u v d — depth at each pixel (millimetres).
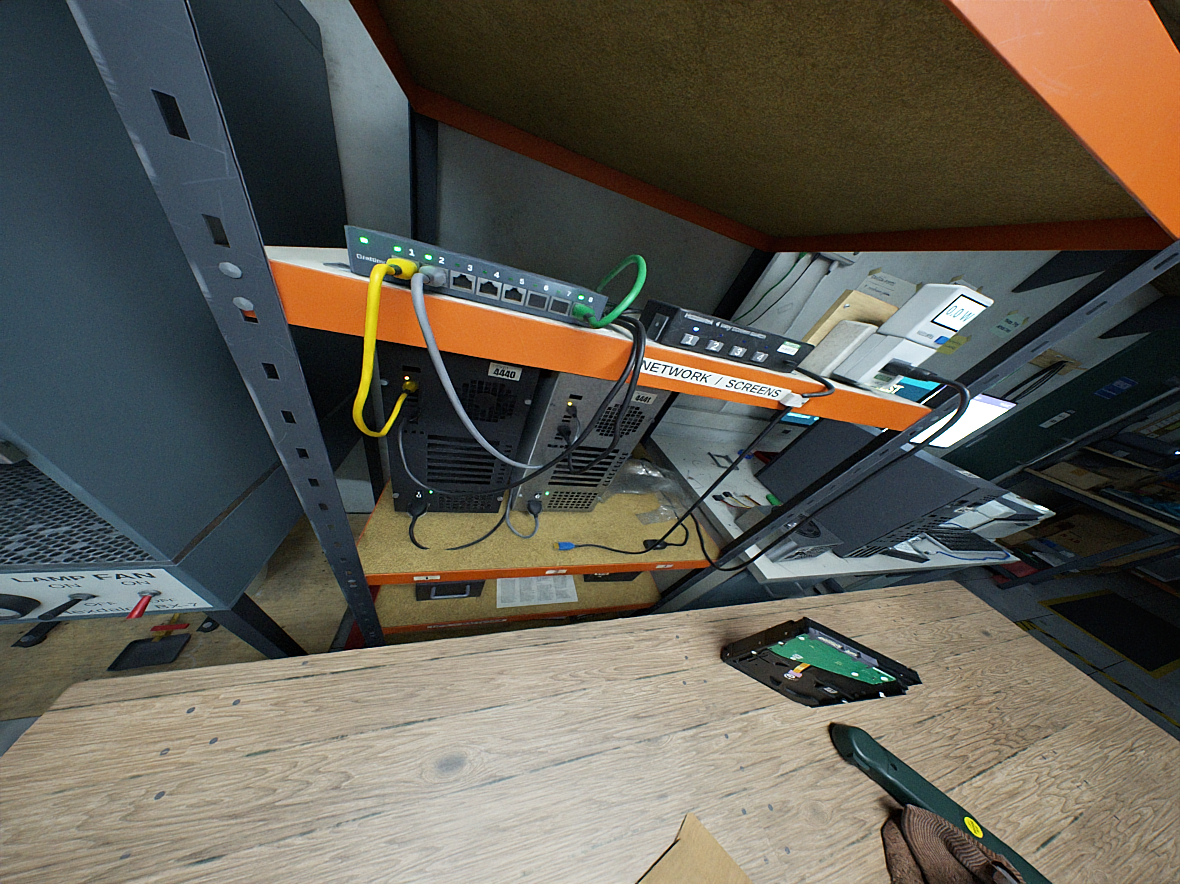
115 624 750
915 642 475
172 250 274
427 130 495
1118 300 307
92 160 213
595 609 818
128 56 121
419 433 455
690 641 384
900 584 1229
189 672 252
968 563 895
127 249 241
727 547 708
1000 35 159
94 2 112
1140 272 286
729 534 736
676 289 781
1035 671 485
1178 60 179
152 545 297
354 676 275
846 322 387
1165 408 1751
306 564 986
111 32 116
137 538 285
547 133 495
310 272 183
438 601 731
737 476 1015
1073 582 2415
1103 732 419
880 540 699
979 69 206
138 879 175
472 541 571
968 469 1908
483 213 606
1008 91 215
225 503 380
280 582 922
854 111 272
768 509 730
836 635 291
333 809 212
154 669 701
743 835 250
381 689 272
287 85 378
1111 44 169
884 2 184
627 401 264
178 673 250
